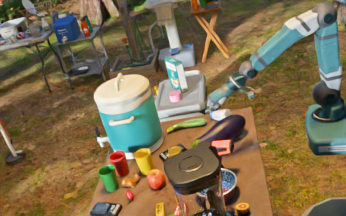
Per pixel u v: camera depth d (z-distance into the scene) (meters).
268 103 3.923
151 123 1.974
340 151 1.688
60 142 4.187
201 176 1.082
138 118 1.918
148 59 5.332
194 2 4.840
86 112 4.666
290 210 2.674
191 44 5.287
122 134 1.943
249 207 1.552
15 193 3.568
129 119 1.865
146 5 4.828
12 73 6.557
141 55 5.636
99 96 1.917
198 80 3.596
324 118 1.818
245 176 1.713
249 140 1.932
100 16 8.014
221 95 1.735
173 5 4.817
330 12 1.588
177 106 3.261
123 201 1.752
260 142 3.405
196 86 3.500
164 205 1.670
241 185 1.670
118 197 1.783
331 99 1.744
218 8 4.725
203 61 5.144
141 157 1.899
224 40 5.677
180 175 1.106
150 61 5.341
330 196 2.703
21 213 3.301
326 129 1.745
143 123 1.940
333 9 1.595
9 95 5.719
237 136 1.984
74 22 5.097
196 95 3.353
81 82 5.520
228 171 1.675
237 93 4.239
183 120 2.237
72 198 3.323
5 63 7.133
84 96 5.080
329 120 1.792
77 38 5.105
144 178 1.860
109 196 1.804
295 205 2.701
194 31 6.315
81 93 5.185
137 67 5.155
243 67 1.703
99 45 6.809
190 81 3.613
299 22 1.612
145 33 6.803
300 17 1.638
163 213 1.602
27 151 4.185
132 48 5.493
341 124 1.751
